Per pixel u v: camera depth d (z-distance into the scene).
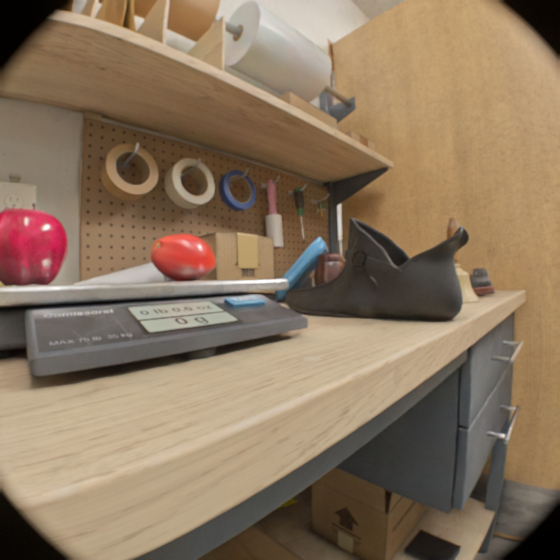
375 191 1.235
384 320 0.355
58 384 0.147
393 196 1.178
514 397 0.882
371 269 0.362
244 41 0.776
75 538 0.067
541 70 0.774
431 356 0.243
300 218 1.138
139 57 0.489
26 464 0.075
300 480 0.181
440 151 1.038
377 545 0.683
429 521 0.825
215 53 0.607
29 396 0.128
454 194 1.011
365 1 1.536
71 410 0.116
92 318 0.189
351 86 1.298
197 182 0.802
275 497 0.166
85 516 0.070
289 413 0.125
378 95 1.204
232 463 0.104
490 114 0.907
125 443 0.093
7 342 0.186
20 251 0.255
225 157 0.904
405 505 0.743
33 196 0.561
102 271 0.663
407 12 1.079
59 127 0.619
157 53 0.484
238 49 0.795
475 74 0.928
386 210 1.202
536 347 0.840
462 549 0.692
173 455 0.090
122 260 0.695
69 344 0.152
